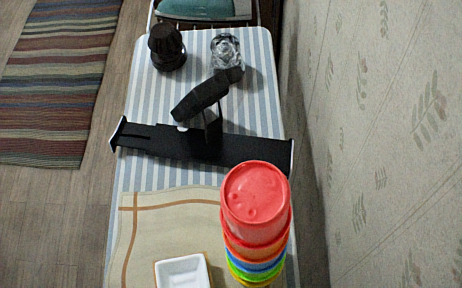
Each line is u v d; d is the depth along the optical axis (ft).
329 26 2.153
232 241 1.255
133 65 2.976
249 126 2.584
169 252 2.088
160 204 2.272
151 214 2.235
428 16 0.979
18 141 5.854
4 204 5.184
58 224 5.001
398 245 1.220
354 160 1.777
